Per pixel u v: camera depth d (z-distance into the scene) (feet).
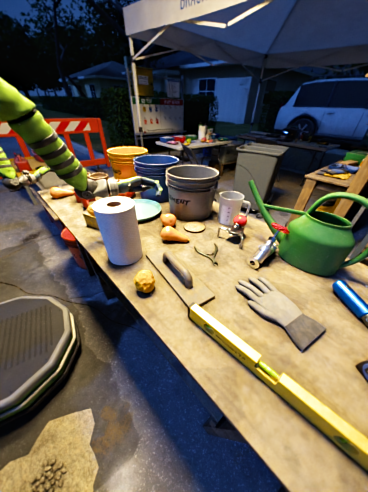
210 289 2.061
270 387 1.362
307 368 1.472
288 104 19.866
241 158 7.602
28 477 2.565
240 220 2.677
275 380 1.324
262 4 4.493
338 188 5.558
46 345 3.145
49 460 2.691
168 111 13.850
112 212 1.864
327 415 1.125
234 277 2.217
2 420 2.770
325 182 5.755
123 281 2.108
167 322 1.736
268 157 7.114
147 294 1.978
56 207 3.451
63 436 2.887
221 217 3.109
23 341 3.188
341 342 1.646
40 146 1.678
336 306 1.943
